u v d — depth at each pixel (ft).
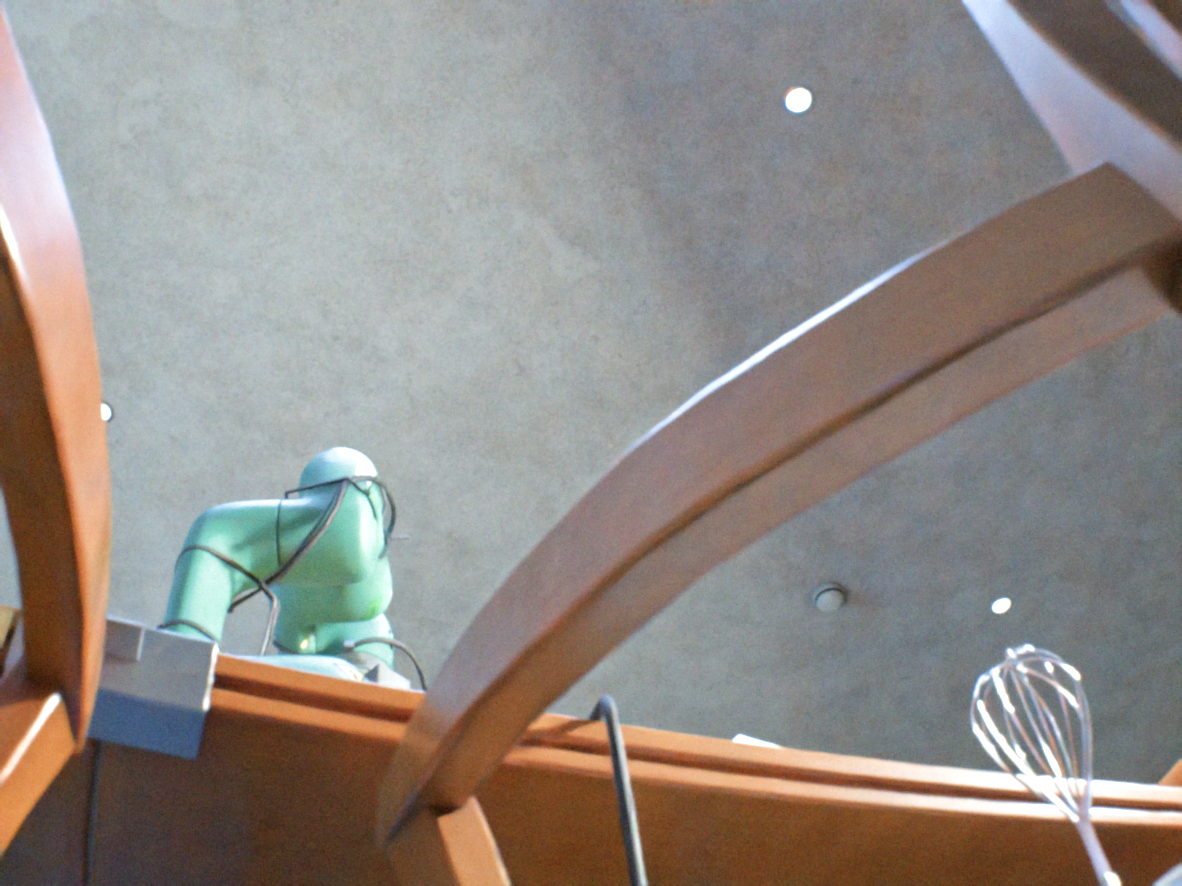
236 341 9.734
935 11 8.698
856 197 9.588
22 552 1.039
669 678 12.646
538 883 1.952
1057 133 1.098
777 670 12.770
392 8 8.286
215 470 10.462
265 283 9.459
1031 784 2.113
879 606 12.378
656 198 9.417
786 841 1.959
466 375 10.183
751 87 8.946
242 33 8.244
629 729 1.892
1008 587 12.463
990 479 11.528
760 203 9.536
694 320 10.112
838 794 1.928
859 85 9.014
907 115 9.200
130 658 1.626
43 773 1.186
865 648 12.735
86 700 1.224
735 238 9.699
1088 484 11.733
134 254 9.158
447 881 1.284
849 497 11.448
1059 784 2.140
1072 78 1.046
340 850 1.847
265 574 3.421
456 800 1.352
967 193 9.661
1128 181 0.971
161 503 10.606
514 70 8.675
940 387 0.967
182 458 10.347
